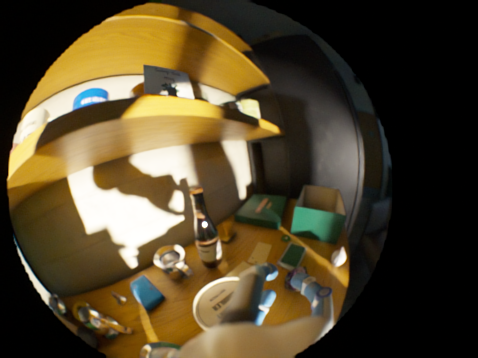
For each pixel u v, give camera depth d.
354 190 0.240
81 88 0.133
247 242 0.359
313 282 0.051
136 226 0.312
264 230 0.390
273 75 0.391
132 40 0.081
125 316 0.126
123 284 0.235
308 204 0.414
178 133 0.197
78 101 0.078
